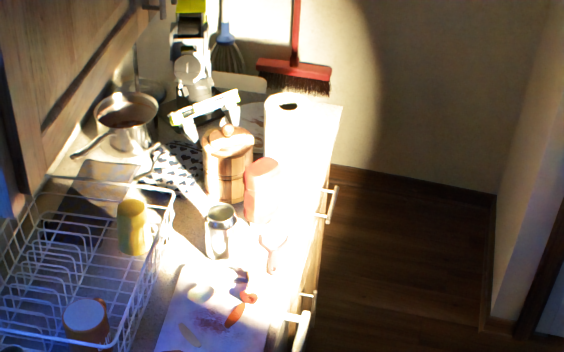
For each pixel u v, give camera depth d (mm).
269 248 1693
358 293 2876
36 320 1566
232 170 1710
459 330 2788
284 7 2691
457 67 2725
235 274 1642
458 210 3174
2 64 911
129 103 1924
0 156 1001
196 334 1543
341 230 3073
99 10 1151
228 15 2698
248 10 2730
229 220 1597
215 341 1534
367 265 2963
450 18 2581
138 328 1561
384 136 3034
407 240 3054
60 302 1596
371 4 2610
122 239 1623
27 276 1606
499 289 2624
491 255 2919
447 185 3140
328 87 2846
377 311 2827
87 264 1632
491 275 2844
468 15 2554
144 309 1561
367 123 3006
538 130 2329
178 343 1528
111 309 1562
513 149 2835
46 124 1081
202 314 1574
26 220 1742
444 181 3134
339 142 3105
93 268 1656
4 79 928
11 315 1571
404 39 2688
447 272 2958
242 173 1733
